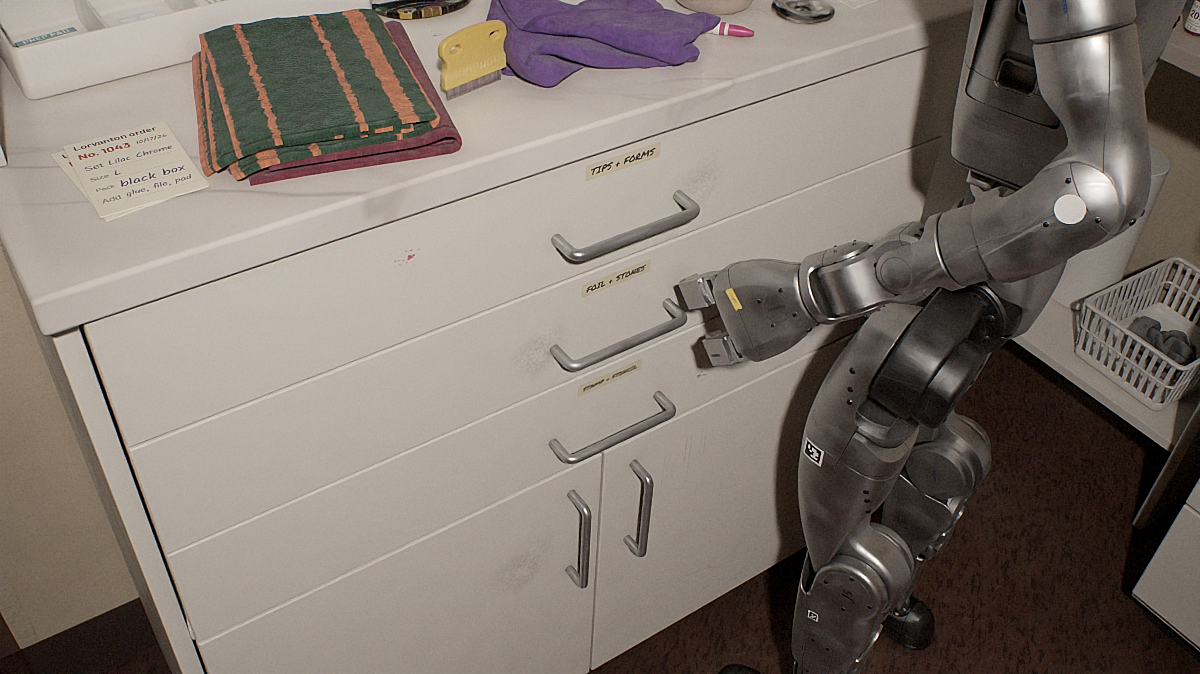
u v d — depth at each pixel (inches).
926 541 55.72
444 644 46.41
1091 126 28.58
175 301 29.15
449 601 44.77
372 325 33.71
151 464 31.82
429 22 38.56
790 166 41.24
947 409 38.36
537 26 37.52
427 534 41.55
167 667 58.55
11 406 46.42
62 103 33.46
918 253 32.41
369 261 32.21
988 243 30.93
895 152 44.75
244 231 28.85
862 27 39.68
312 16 35.66
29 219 28.88
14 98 33.58
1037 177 29.91
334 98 32.02
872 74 40.91
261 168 30.23
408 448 37.93
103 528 53.14
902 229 33.43
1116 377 69.03
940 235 32.03
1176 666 61.05
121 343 28.92
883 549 46.57
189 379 30.88
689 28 36.82
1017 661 60.96
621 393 43.35
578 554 48.48
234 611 37.56
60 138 31.94
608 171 35.78
